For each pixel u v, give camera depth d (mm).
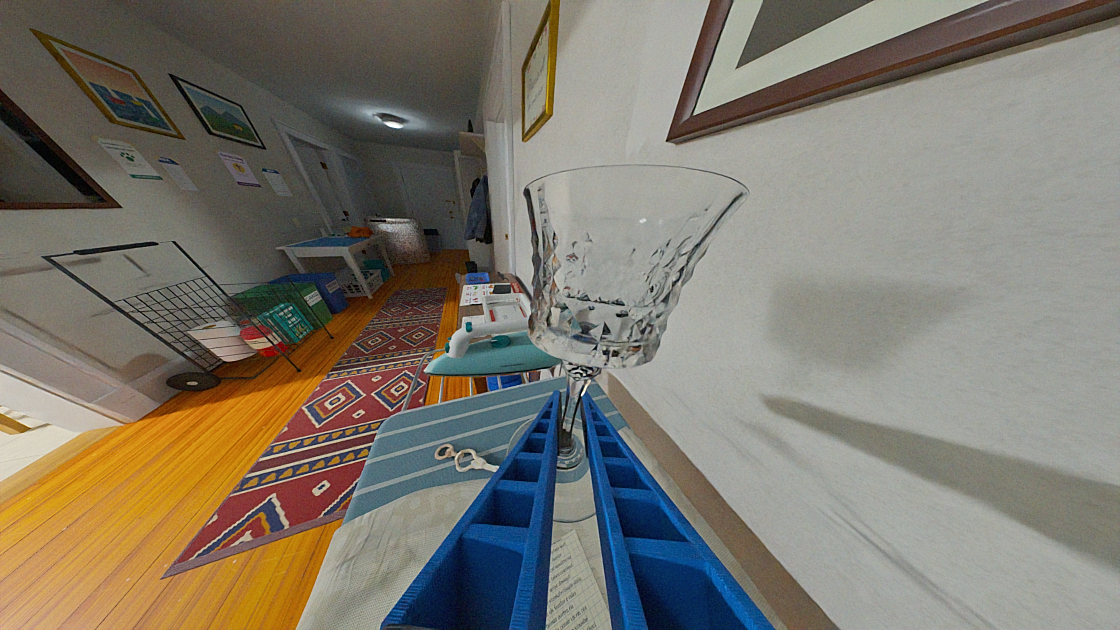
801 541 197
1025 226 101
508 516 53
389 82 1762
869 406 151
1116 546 94
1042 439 104
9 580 580
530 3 595
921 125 121
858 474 160
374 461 267
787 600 213
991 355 112
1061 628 106
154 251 1144
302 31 1263
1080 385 96
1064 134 93
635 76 298
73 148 947
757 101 170
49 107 905
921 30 110
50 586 574
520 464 66
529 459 66
